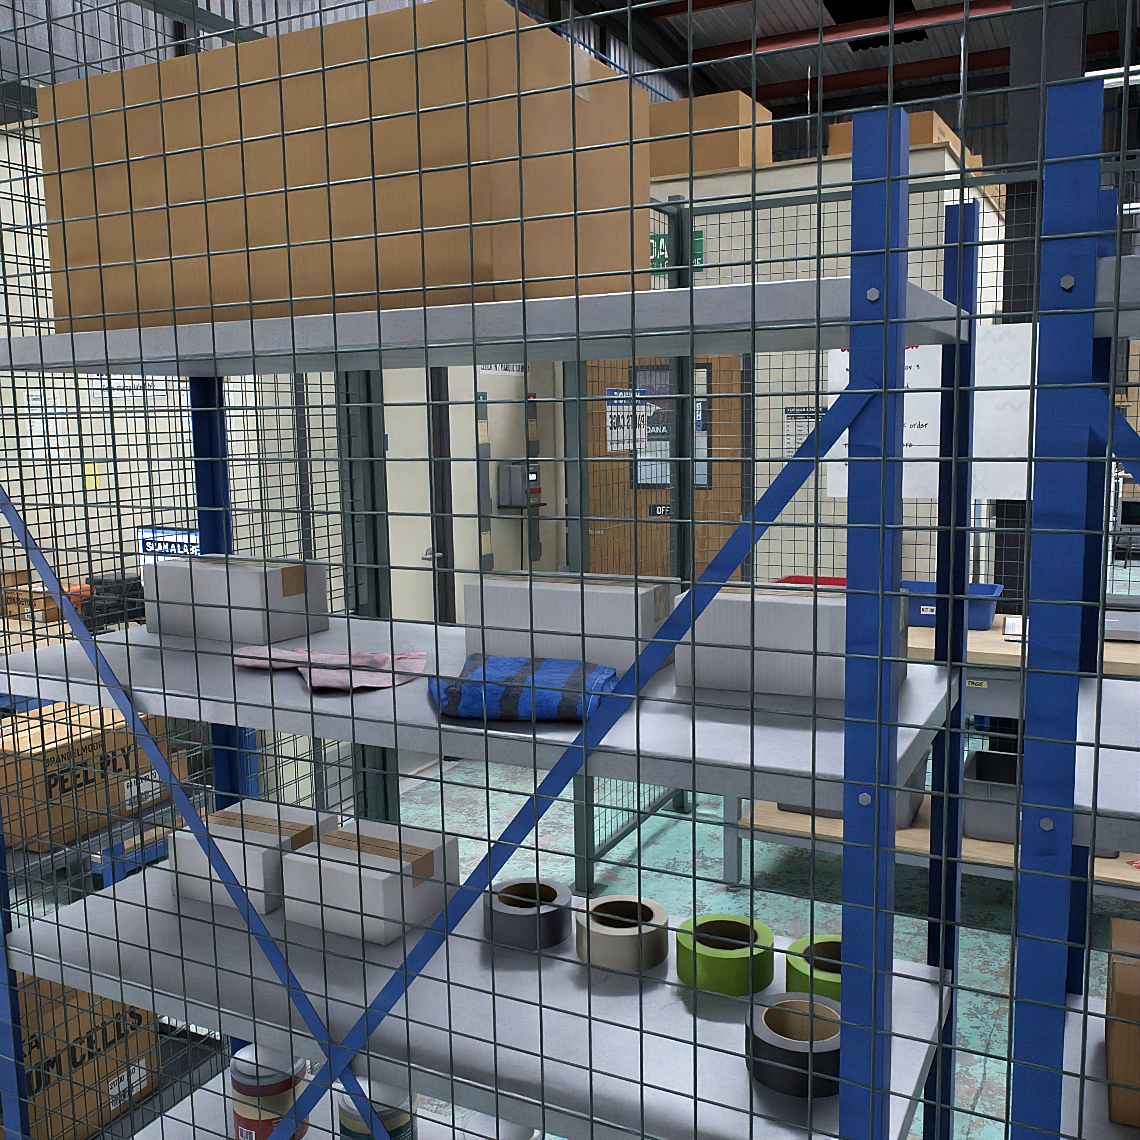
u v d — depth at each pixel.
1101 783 0.890
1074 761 0.837
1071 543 0.819
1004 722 4.064
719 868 4.028
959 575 1.288
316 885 1.479
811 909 0.897
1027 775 0.853
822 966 1.325
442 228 0.975
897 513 0.889
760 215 5.449
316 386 4.413
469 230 0.961
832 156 5.242
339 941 1.451
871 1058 0.891
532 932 1.413
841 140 6.058
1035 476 0.824
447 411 5.148
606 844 3.983
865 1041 0.939
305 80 1.115
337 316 1.095
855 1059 0.945
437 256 1.071
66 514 4.587
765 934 1.343
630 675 0.990
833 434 0.882
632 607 1.254
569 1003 1.287
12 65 1.840
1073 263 0.796
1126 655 3.249
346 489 2.687
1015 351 3.845
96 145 1.253
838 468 4.169
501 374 5.563
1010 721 4.054
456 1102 1.151
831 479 4.186
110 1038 2.299
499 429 5.571
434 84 1.049
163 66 1.195
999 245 6.961
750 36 13.676
